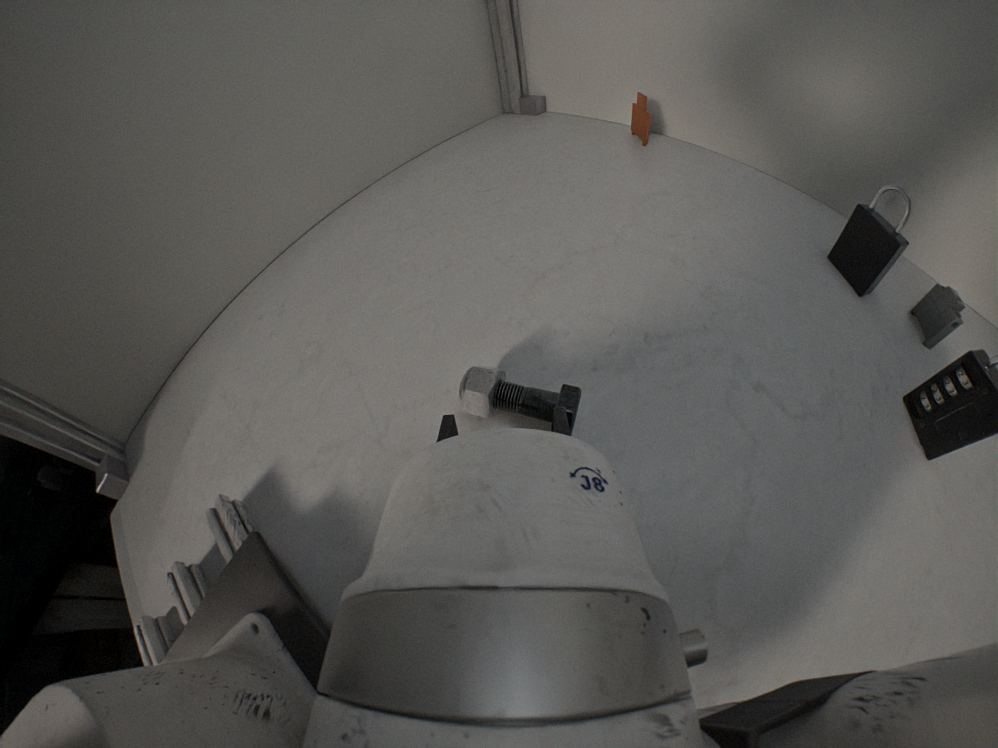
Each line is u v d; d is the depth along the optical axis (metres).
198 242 0.198
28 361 0.085
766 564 0.100
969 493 0.068
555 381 0.165
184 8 0.074
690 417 0.144
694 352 0.162
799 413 0.133
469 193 0.275
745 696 0.068
